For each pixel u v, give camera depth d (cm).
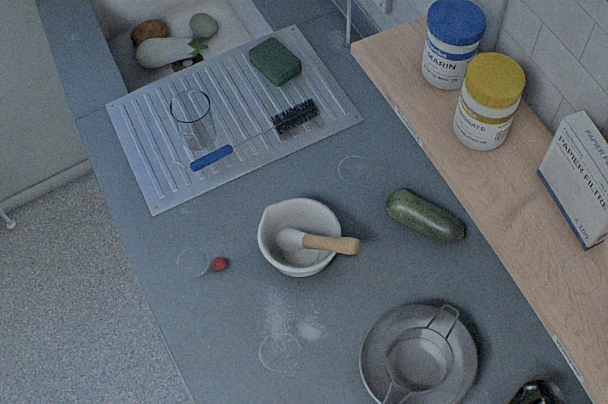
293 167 121.4
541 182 84.4
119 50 164.2
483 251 112.4
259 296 109.5
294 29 137.1
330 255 104.5
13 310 202.6
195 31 161.9
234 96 128.9
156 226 116.2
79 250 213.1
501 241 80.5
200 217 116.9
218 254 113.4
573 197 77.9
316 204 109.1
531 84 89.8
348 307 108.3
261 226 107.2
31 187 217.3
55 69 182.1
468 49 84.3
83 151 218.2
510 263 79.1
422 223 110.8
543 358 102.7
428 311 101.1
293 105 127.1
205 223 116.3
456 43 82.6
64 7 144.6
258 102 127.6
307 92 128.9
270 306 108.7
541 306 76.2
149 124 126.3
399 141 123.6
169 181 119.6
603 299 76.2
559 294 76.8
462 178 85.0
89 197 222.8
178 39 157.4
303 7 141.1
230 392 101.7
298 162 121.9
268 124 125.5
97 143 125.1
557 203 82.3
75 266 210.3
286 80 129.1
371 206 117.2
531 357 102.9
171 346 105.5
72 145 212.8
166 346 113.8
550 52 82.1
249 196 118.7
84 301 204.2
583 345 73.4
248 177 120.6
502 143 87.5
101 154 123.9
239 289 110.2
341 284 110.3
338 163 121.6
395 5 118.1
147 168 121.1
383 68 94.0
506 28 89.1
